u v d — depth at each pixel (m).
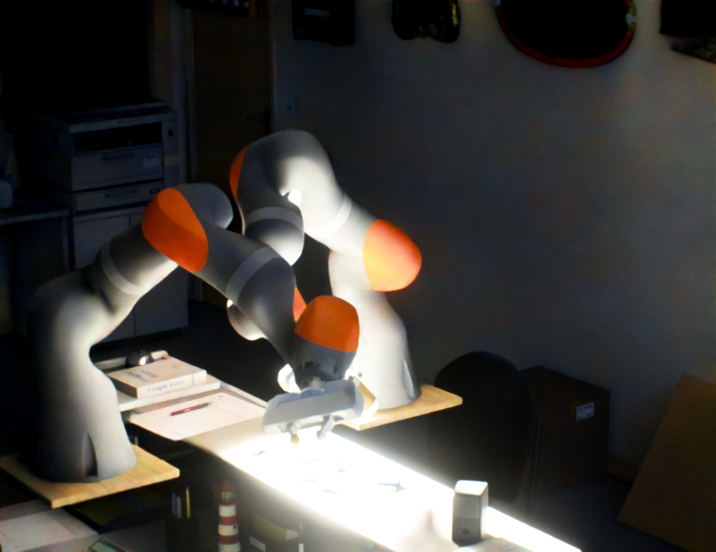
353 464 4.002
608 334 6.772
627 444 6.779
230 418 4.310
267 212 3.863
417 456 7.102
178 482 4.816
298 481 3.904
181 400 4.455
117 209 8.390
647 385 6.633
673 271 6.420
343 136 8.046
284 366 8.286
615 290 6.699
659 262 6.474
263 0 8.417
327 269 8.334
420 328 7.792
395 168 7.753
